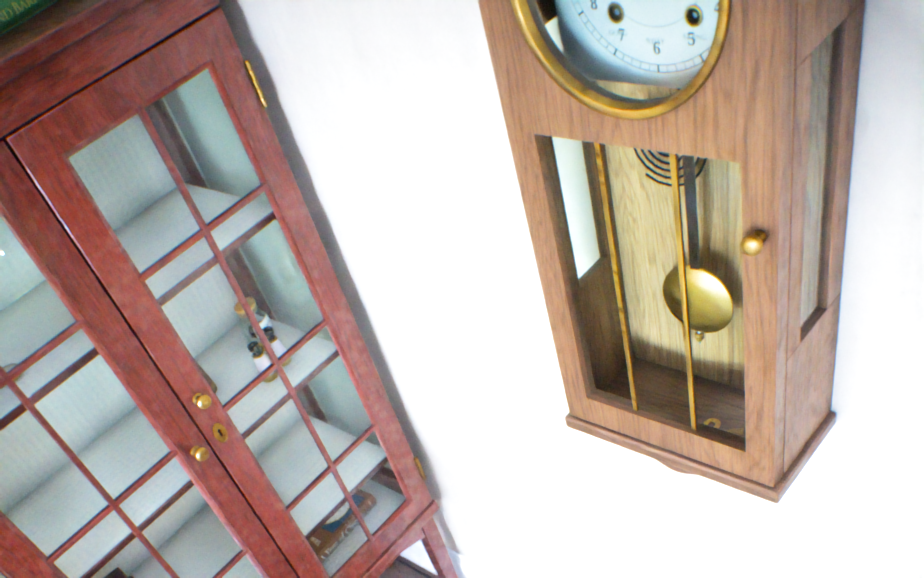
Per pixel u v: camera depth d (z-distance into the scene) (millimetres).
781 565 1389
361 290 1614
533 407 1524
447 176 1231
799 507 1259
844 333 990
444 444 1856
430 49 1080
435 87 1121
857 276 926
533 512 1817
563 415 1482
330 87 1254
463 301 1428
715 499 1376
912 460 1060
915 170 806
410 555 2458
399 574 2466
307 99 1308
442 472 1965
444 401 1718
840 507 1203
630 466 1463
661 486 1446
